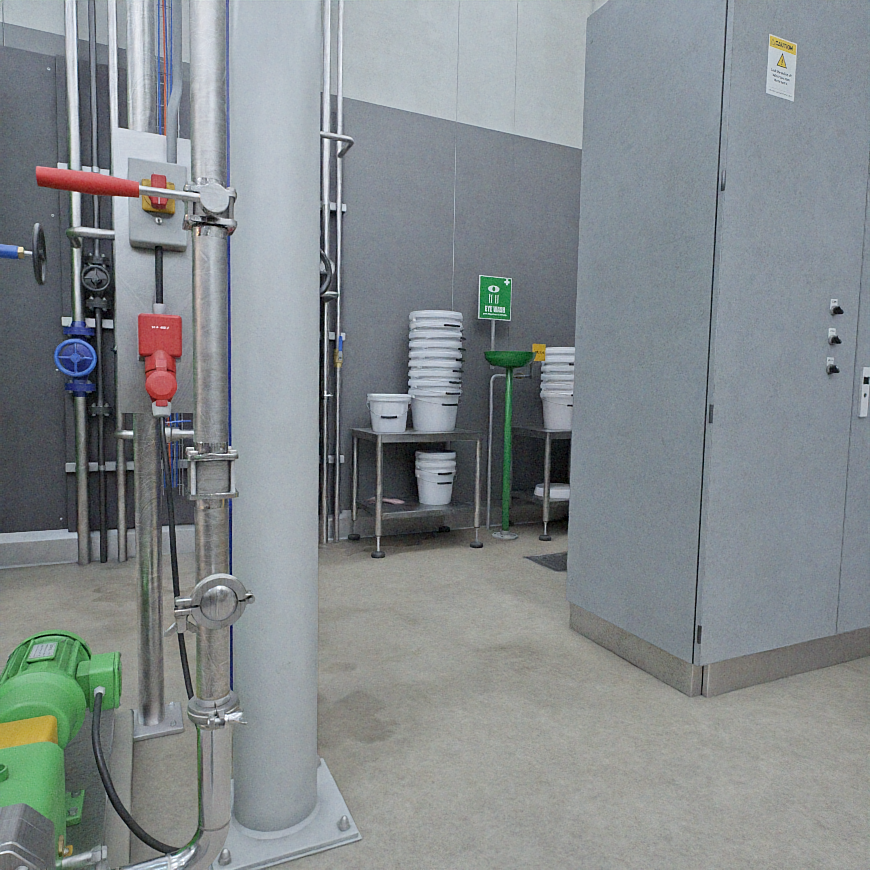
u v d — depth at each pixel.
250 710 1.155
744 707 1.714
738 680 1.810
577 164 4.038
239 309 1.110
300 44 1.083
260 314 1.095
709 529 1.699
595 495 2.105
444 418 3.378
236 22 1.075
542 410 4.072
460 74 3.650
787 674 1.901
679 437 1.771
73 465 2.916
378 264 3.531
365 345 3.536
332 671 1.882
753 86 1.640
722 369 1.673
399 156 3.534
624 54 1.948
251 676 1.150
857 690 1.826
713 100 1.649
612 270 2.013
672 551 1.801
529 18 3.810
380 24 3.430
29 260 2.838
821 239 1.798
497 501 3.969
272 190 1.080
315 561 1.197
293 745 1.173
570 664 1.962
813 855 1.168
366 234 3.489
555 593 2.643
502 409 3.945
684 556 1.761
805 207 1.759
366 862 1.130
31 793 0.807
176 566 1.381
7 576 2.728
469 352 3.816
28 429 2.887
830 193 1.798
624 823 1.245
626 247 1.953
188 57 3.048
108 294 2.957
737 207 1.649
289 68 1.074
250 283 1.095
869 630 2.061
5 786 0.817
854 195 1.843
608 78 2.016
